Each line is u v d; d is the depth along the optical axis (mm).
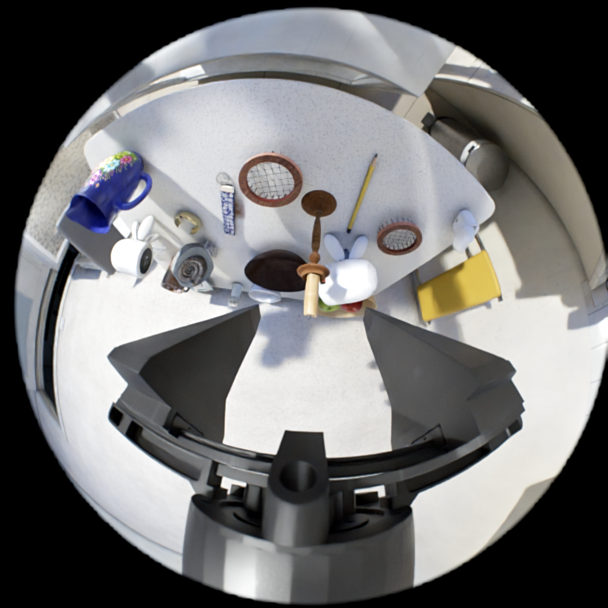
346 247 356
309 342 675
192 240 335
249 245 366
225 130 117
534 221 181
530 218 196
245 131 125
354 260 277
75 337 284
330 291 291
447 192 172
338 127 124
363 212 256
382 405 668
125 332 454
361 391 666
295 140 145
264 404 559
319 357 667
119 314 459
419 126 393
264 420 539
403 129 107
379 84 95
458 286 478
